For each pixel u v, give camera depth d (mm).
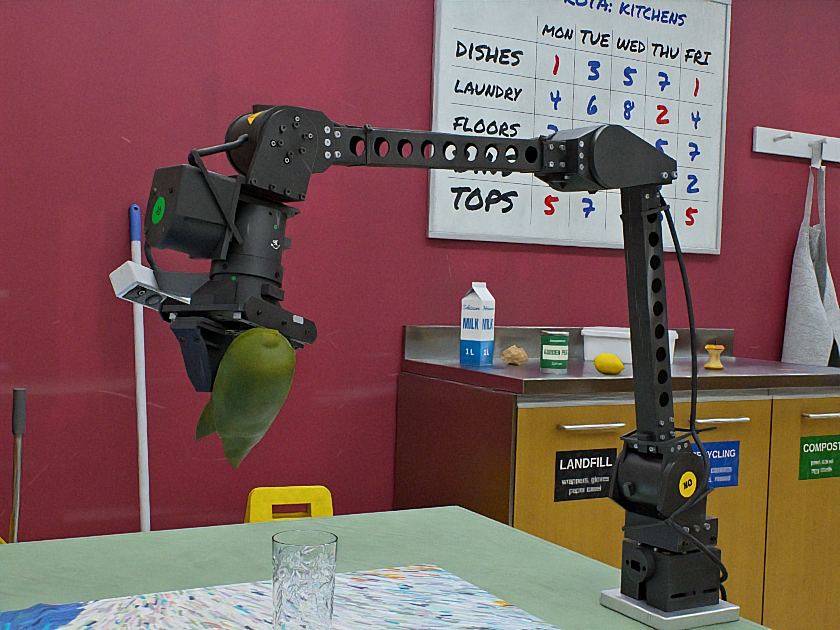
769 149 3871
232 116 2891
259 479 2979
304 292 3019
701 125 3713
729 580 3037
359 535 1625
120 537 1562
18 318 2645
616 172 1140
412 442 3086
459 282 3271
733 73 3792
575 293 3492
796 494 3156
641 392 1250
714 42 3725
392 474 3187
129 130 2758
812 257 4008
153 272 953
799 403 3144
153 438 2826
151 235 881
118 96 2740
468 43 3234
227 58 2877
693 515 1245
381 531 1656
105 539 1548
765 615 3115
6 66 2604
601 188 1146
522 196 3357
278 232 918
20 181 2633
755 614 3095
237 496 2949
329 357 3067
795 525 3160
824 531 3224
